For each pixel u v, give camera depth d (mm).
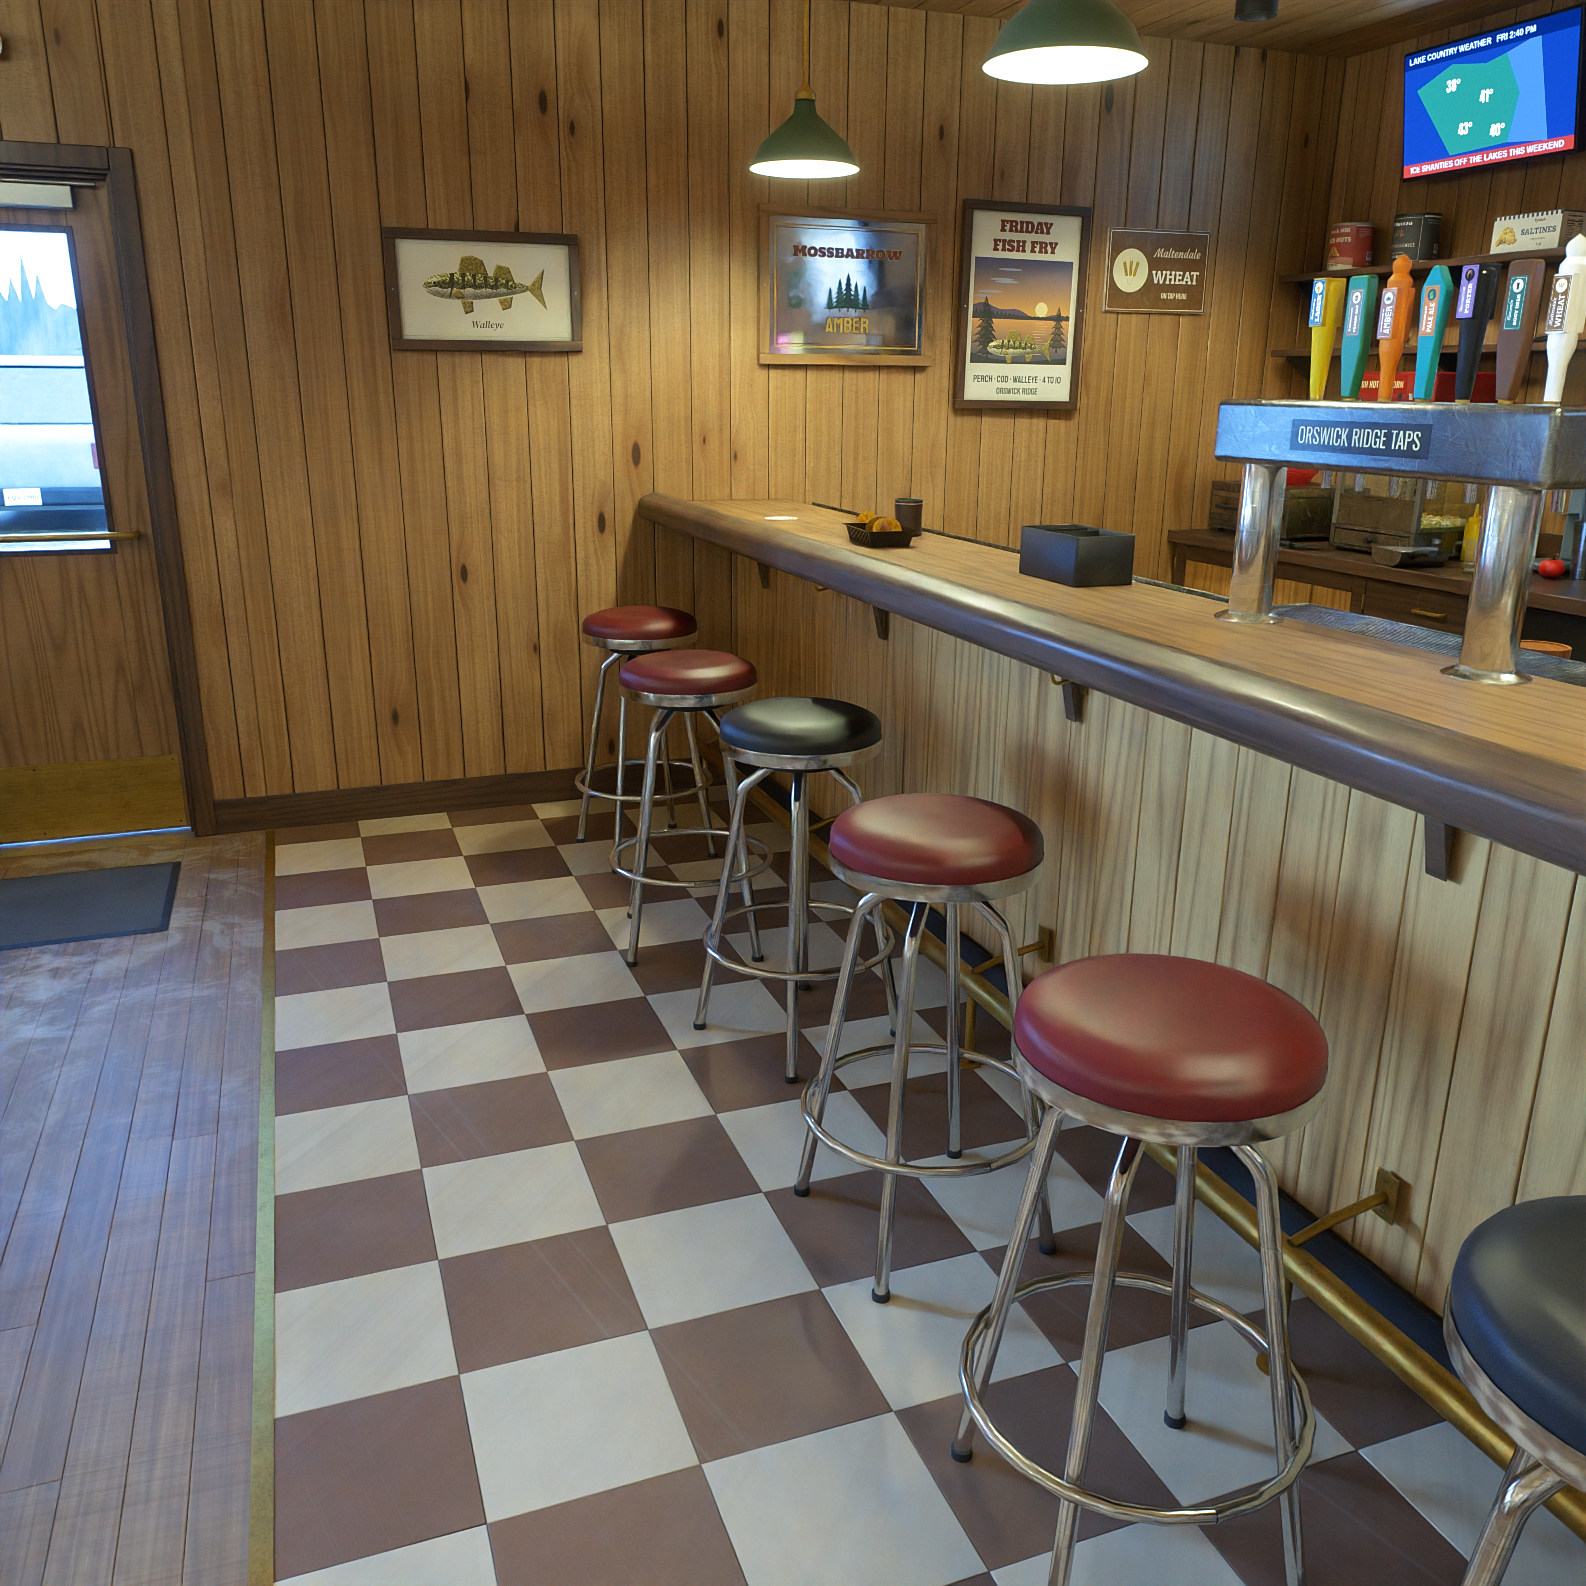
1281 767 2232
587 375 4512
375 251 4182
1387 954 2047
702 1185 2557
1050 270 4979
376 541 4422
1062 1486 1552
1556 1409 989
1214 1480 1878
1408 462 1993
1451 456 1918
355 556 4412
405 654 4556
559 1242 2384
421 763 4680
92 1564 1729
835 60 4511
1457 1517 1820
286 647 4415
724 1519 1806
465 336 4329
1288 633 2292
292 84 3981
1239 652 2124
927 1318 2199
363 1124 2756
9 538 4053
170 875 4108
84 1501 1826
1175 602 2611
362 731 4578
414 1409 1994
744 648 4891
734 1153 2665
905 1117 2802
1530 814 1350
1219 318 5304
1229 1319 1842
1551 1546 1776
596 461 4602
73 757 4347
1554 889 1757
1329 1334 2170
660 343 4567
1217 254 5222
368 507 4384
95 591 4235
